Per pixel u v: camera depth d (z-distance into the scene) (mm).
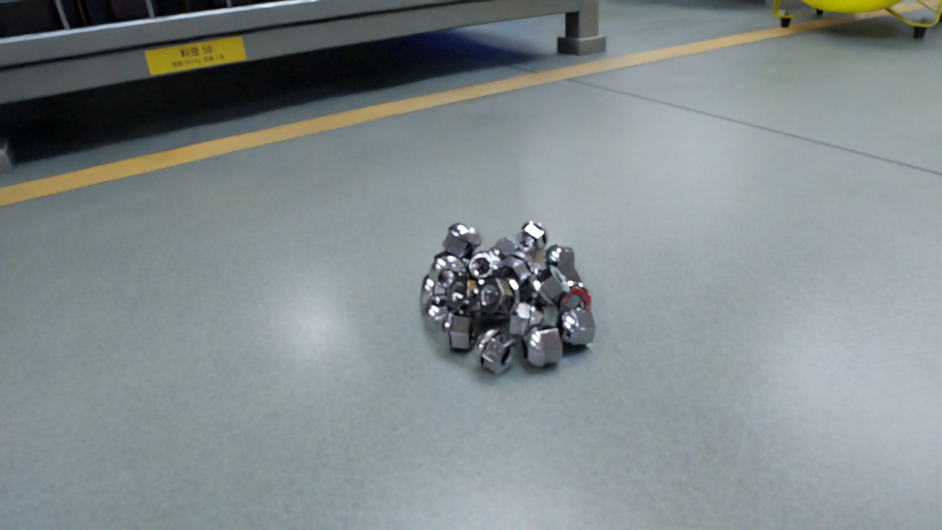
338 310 414
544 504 265
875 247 447
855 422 295
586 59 1126
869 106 774
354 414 323
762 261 439
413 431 310
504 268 376
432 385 341
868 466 270
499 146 702
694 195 550
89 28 735
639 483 272
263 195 611
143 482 287
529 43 1313
